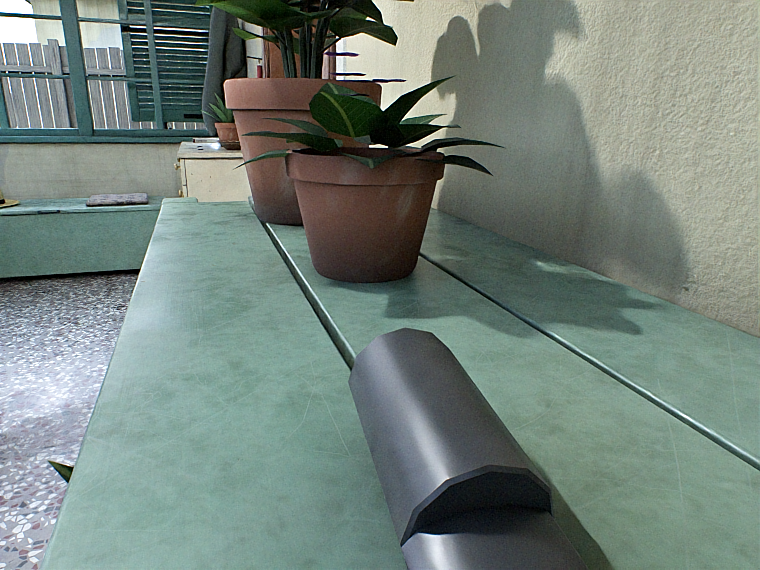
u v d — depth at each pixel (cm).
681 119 33.9
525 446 18.5
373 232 34.4
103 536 14.3
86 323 269.6
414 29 72.4
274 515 15.2
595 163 41.6
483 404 14.2
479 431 12.7
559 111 45.1
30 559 127.5
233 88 50.2
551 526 11.7
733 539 14.6
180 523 14.8
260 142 51.3
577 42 42.4
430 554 11.0
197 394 21.6
